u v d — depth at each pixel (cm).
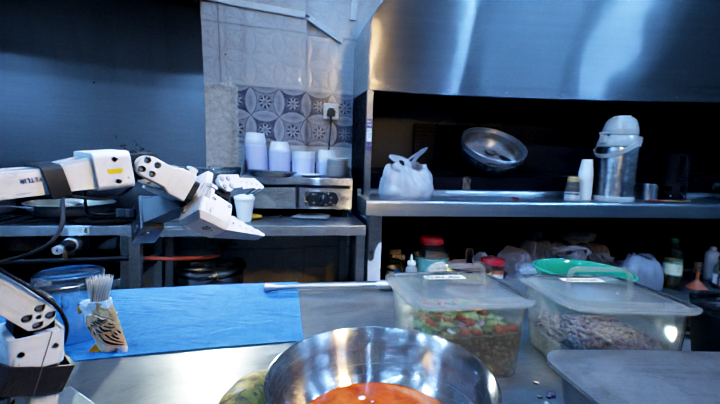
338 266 267.1
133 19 230.9
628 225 299.9
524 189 252.1
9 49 223.2
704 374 48.8
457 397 45.6
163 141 239.4
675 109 298.0
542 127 281.6
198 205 47.9
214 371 57.8
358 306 82.2
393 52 213.1
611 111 289.6
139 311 77.7
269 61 241.9
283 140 248.0
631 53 238.6
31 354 39.5
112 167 41.8
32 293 39.1
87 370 58.6
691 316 63.5
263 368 58.6
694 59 245.5
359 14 252.6
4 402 39.9
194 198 49.2
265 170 225.4
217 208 49.5
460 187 244.2
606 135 233.7
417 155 223.2
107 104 232.7
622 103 290.3
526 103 277.5
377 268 209.3
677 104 297.8
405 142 264.8
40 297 40.1
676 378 47.3
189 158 242.8
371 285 91.2
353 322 74.5
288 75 244.6
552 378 59.6
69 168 40.0
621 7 234.0
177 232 185.1
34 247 234.5
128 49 231.9
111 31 229.7
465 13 218.0
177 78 237.4
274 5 239.4
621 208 228.3
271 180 213.9
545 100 279.8
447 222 274.5
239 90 240.5
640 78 241.1
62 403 49.9
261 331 69.7
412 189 206.9
